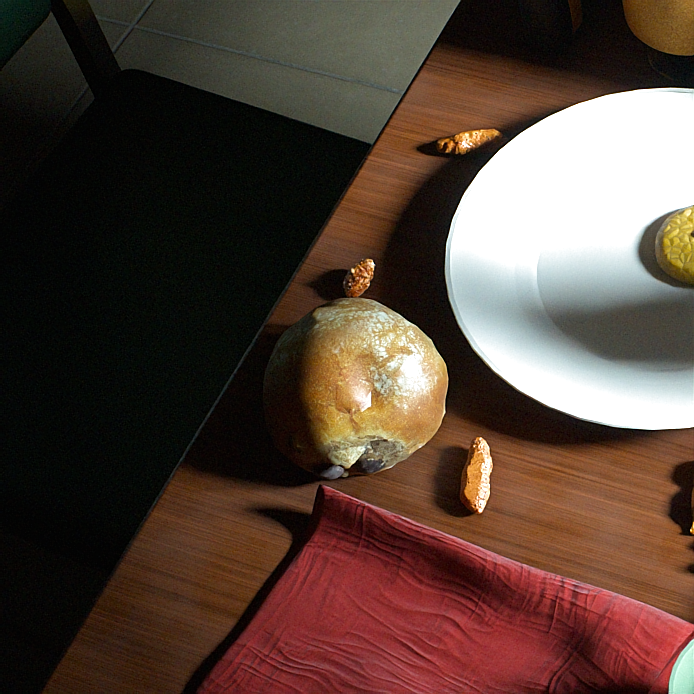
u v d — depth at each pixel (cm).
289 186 152.3
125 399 140.4
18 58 229.7
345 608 96.3
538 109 117.0
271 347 106.9
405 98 118.1
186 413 139.3
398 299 108.5
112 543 133.3
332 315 100.5
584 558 97.6
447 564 96.3
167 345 143.2
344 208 112.9
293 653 94.9
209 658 95.3
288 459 101.0
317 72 225.7
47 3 153.2
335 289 109.2
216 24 231.5
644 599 96.0
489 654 94.3
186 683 94.5
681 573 96.8
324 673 94.0
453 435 102.7
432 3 231.8
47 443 138.3
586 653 93.2
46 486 136.1
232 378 105.8
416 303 108.3
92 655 95.7
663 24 112.2
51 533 135.1
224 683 94.0
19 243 150.1
